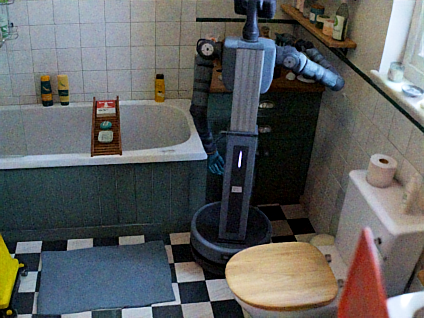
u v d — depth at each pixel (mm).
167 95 3069
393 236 1655
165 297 2347
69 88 2915
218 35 2850
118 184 2543
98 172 2480
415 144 1803
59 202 2534
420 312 1298
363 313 822
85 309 2237
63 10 2650
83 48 2797
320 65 2146
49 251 2564
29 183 2436
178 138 3038
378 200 1798
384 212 1735
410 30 1965
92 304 2269
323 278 1911
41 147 3013
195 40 2905
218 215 2609
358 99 2255
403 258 1737
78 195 2533
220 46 2072
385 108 2014
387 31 1962
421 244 1714
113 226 2681
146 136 3105
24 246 2594
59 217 2587
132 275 2467
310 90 2616
